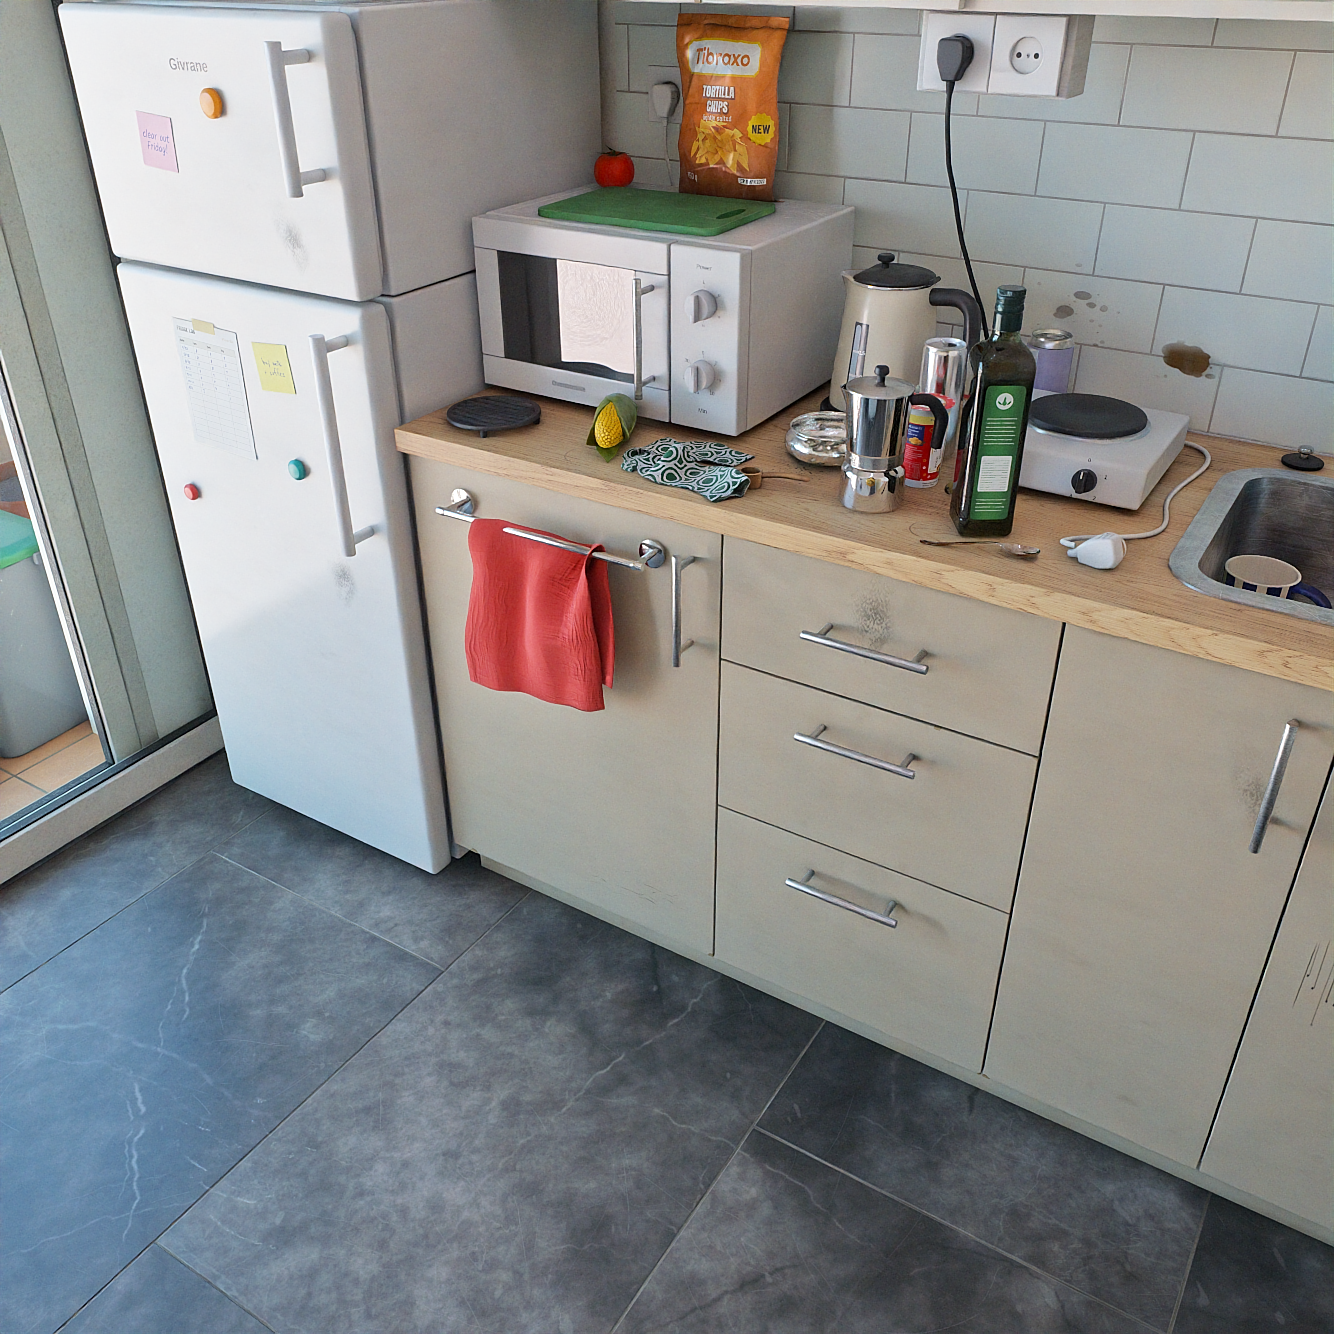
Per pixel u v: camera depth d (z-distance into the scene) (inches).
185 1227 67.27
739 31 71.09
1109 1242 66.18
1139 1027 63.24
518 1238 66.59
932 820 64.59
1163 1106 64.64
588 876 82.28
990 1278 64.47
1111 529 59.72
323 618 82.95
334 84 62.81
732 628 66.19
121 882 91.54
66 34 71.54
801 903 72.54
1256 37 61.30
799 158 76.66
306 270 69.43
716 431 69.64
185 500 85.58
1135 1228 66.88
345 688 85.12
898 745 63.64
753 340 67.61
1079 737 57.75
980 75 58.82
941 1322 62.47
